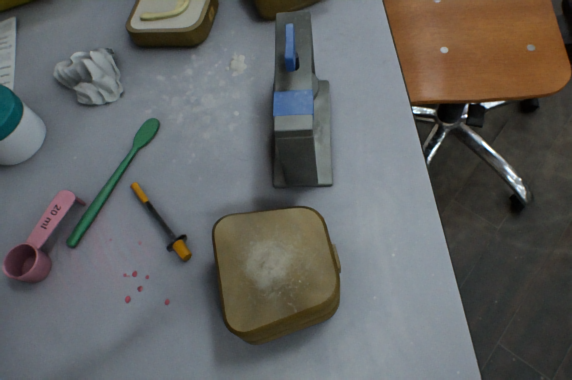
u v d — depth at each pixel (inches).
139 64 21.28
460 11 39.60
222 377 15.20
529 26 38.32
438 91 36.06
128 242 17.52
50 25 22.88
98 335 16.11
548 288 48.20
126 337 16.00
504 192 53.14
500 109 57.90
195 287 16.56
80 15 23.00
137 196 18.33
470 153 55.61
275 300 13.60
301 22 16.00
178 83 20.60
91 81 20.52
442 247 16.46
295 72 15.08
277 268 14.00
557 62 36.40
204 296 16.40
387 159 18.14
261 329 13.36
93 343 16.00
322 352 15.28
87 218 17.72
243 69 20.61
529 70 36.32
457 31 38.69
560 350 45.57
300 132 14.26
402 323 15.47
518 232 51.00
